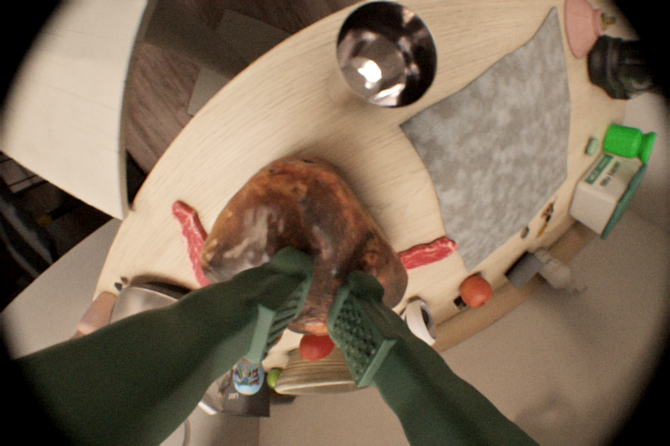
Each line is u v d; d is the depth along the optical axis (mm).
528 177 188
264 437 364
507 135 150
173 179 132
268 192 83
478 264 274
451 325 395
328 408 388
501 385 235
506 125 143
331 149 145
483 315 362
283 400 458
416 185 175
